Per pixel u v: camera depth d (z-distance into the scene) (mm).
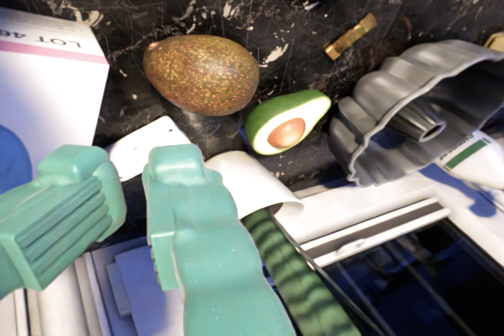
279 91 401
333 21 348
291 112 368
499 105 485
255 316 54
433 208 646
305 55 371
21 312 439
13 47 187
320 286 353
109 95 309
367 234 586
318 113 391
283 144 385
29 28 212
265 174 428
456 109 532
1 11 215
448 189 685
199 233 73
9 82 196
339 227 601
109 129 341
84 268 510
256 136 377
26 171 251
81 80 213
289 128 375
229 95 253
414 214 632
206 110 264
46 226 79
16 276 78
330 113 486
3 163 232
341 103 435
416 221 615
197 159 93
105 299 470
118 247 530
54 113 224
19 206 81
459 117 538
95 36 261
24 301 451
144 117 347
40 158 250
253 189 396
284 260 367
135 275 481
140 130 352
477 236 624
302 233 571
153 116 351
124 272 482
